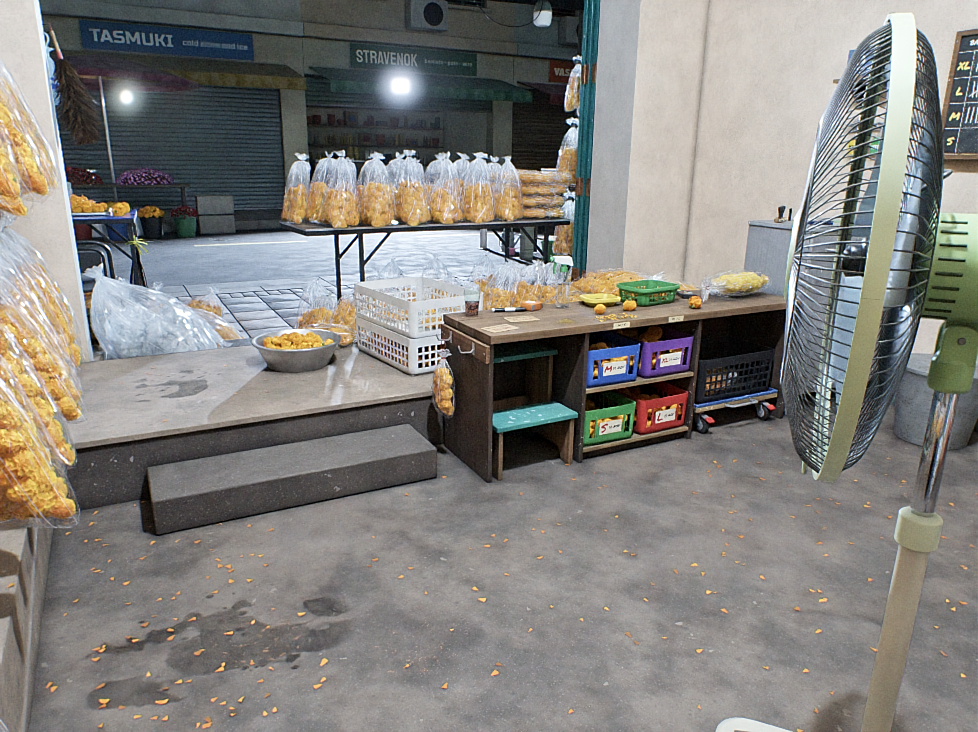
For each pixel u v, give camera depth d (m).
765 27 3.821
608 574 2.011
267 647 1.693
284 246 8.963
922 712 1.523
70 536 2.167
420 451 2.534
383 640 1.724
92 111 3.187
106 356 3.572
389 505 2.388
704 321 3.356
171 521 2.182
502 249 8.759
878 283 0.726
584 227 4.746
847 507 2.421
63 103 3.087
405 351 2.977
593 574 2.010
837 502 2.455
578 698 1.548
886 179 0.719
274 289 6.125
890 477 2.656
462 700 1.538
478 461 2.605
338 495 2.425
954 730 1.476
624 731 1.461
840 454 0.854
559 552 2.119
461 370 2.639
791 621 1.817
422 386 2.853
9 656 1.360
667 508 2.395
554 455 2.807
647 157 4.229
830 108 0.901
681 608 1.863
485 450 2.541
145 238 9.559
